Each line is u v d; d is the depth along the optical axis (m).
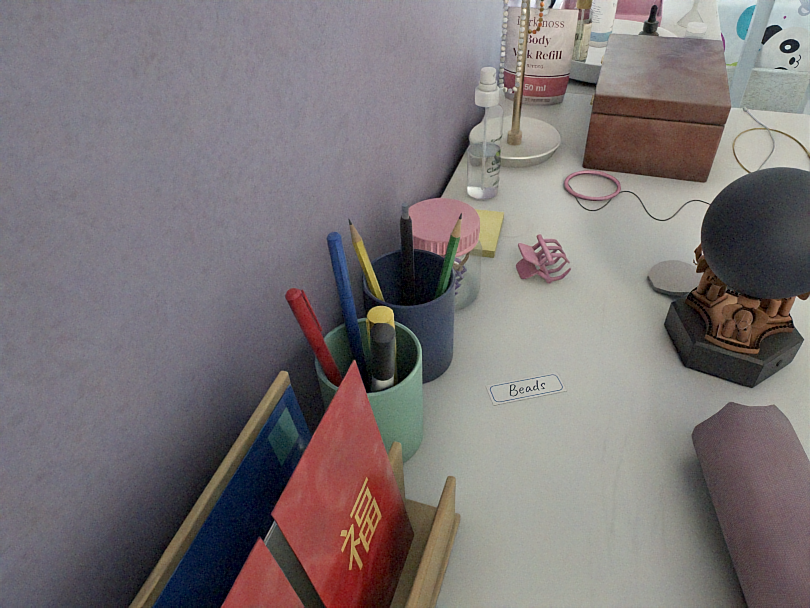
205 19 0.297
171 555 0.291
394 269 0.529
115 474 0.296
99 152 0.250
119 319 0.279
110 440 0.288
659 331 0.562
